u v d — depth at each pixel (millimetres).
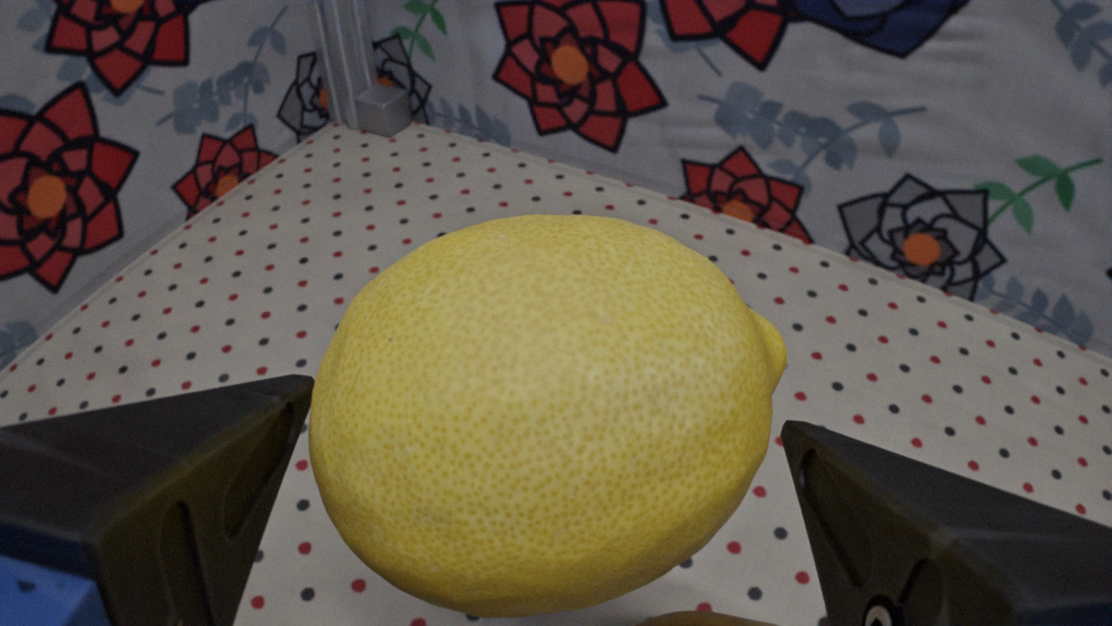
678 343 79
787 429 104
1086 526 62
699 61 347
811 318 338
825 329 332
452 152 456
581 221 92
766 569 243
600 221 92
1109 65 234
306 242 389
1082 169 268
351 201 418
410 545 79
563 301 79
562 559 78
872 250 362
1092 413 286
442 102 463
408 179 433
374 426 77
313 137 479
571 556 78
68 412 298
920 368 312
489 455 74
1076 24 233
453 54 430
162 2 333
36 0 267
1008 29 252
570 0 363
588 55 380
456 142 465
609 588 86
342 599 237
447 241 90
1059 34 239
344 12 425
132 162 358
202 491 64
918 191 325
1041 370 308
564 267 82
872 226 353
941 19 267
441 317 79
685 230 390
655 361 78
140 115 351
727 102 354
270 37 413
